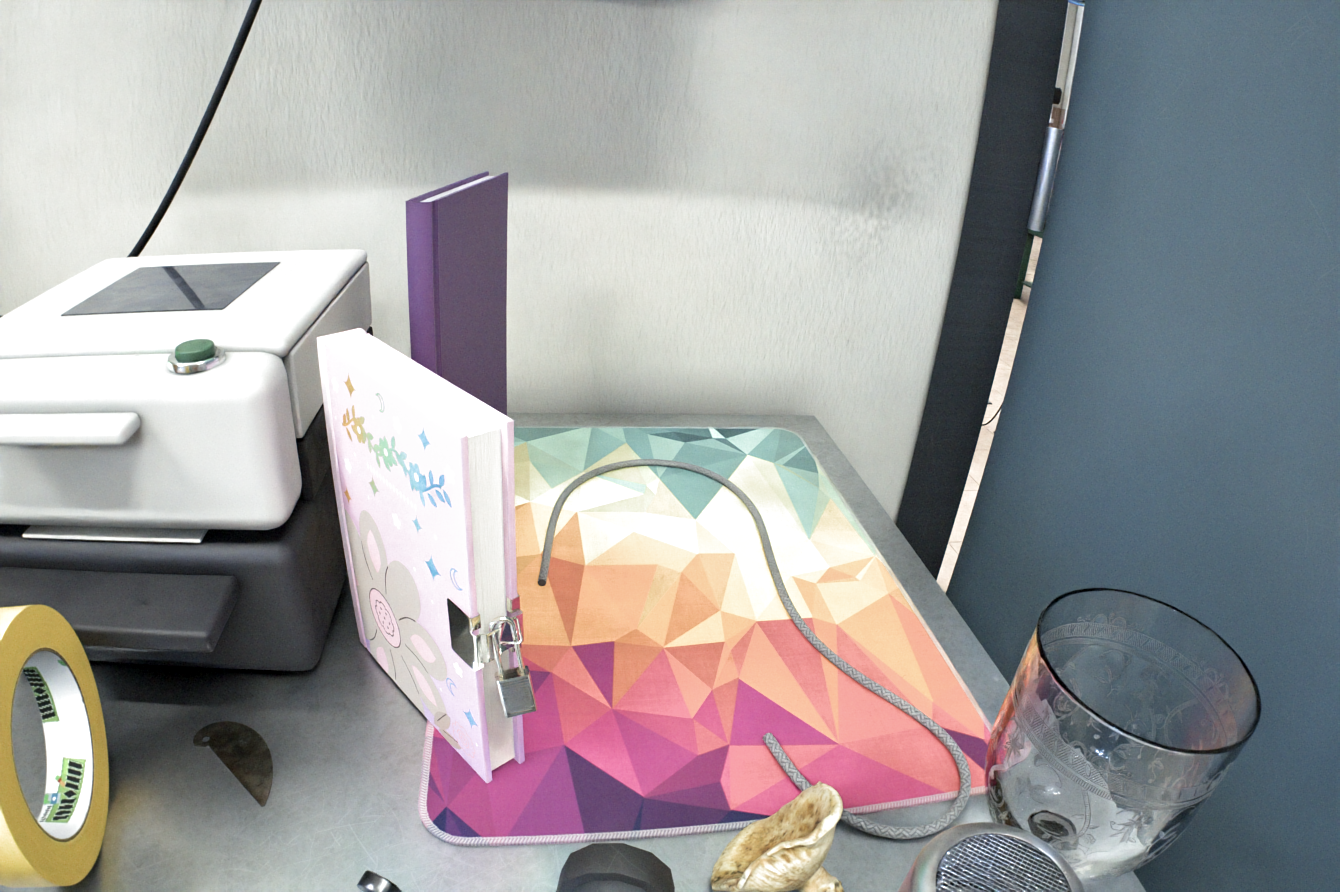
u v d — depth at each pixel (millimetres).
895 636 441
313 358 368
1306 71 361
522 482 571
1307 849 350
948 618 462
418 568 304
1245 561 438
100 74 499
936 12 583
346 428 321
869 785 339
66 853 225
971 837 178
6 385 275
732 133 613
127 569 322
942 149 642
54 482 295
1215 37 435
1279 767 386
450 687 318
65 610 289
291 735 336
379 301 633
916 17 584
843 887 290
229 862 268
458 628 290
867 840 313
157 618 296
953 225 678
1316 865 340
